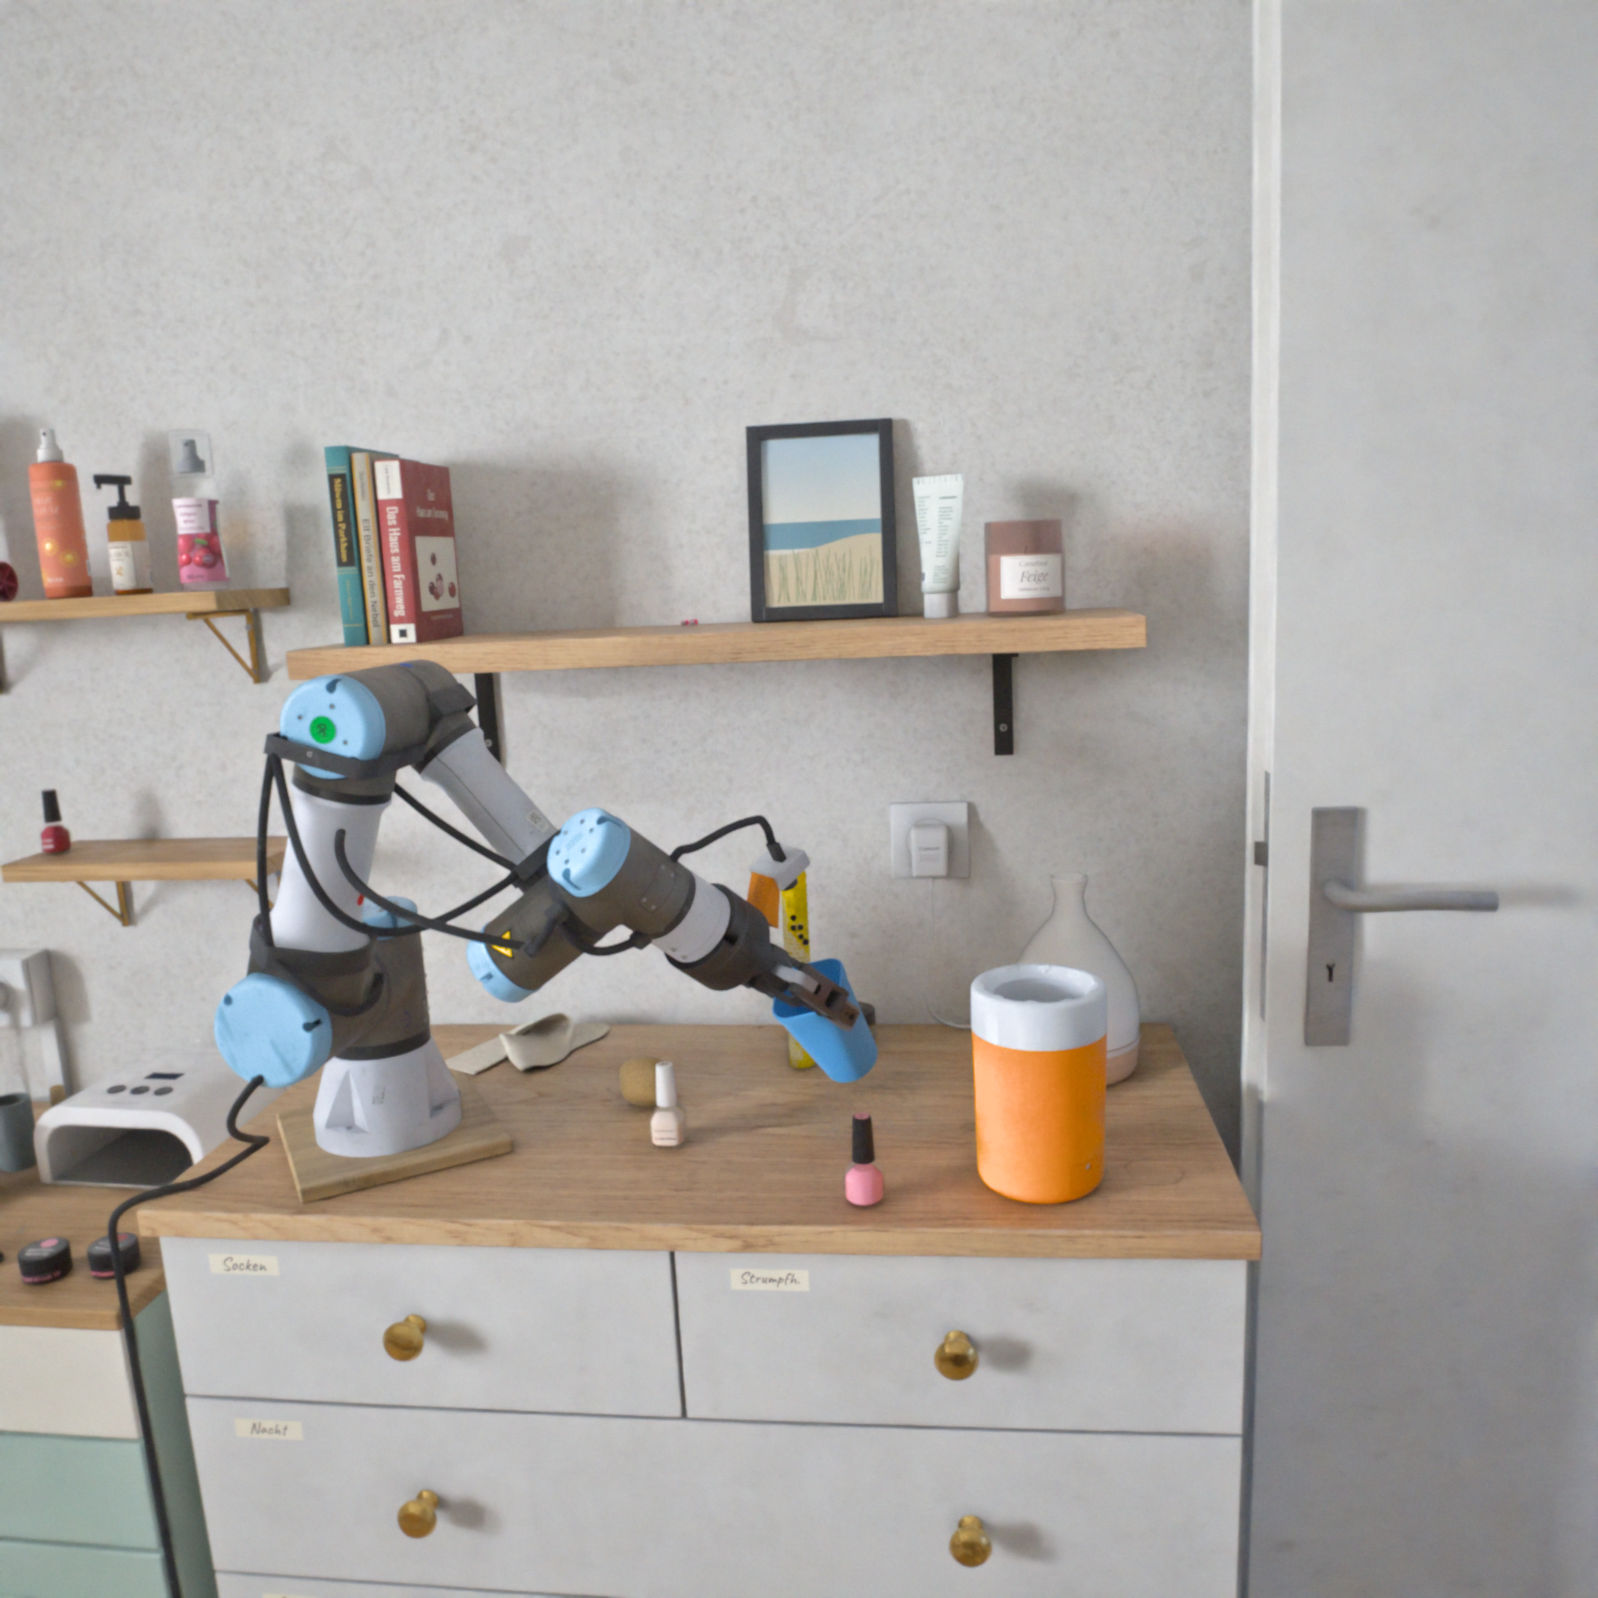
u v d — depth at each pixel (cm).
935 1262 98.9
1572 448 106.6
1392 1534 126.7
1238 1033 138.4
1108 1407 99.5
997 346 128.4
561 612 138.5
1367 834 114.5
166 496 141.2
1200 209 123.8
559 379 133.9
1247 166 122.6
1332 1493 126.7
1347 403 108.1
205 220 135.1
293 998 96.2
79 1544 115.5
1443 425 107.5
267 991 96.2
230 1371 108.4
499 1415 106.0
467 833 144.4
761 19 125.2
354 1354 106.6
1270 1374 125.0
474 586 139.1
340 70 130.7
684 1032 140.7
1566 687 110.2
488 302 133.3
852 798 138.6
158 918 150.8
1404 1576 127.5
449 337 134.4
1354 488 109.2
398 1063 111.6
